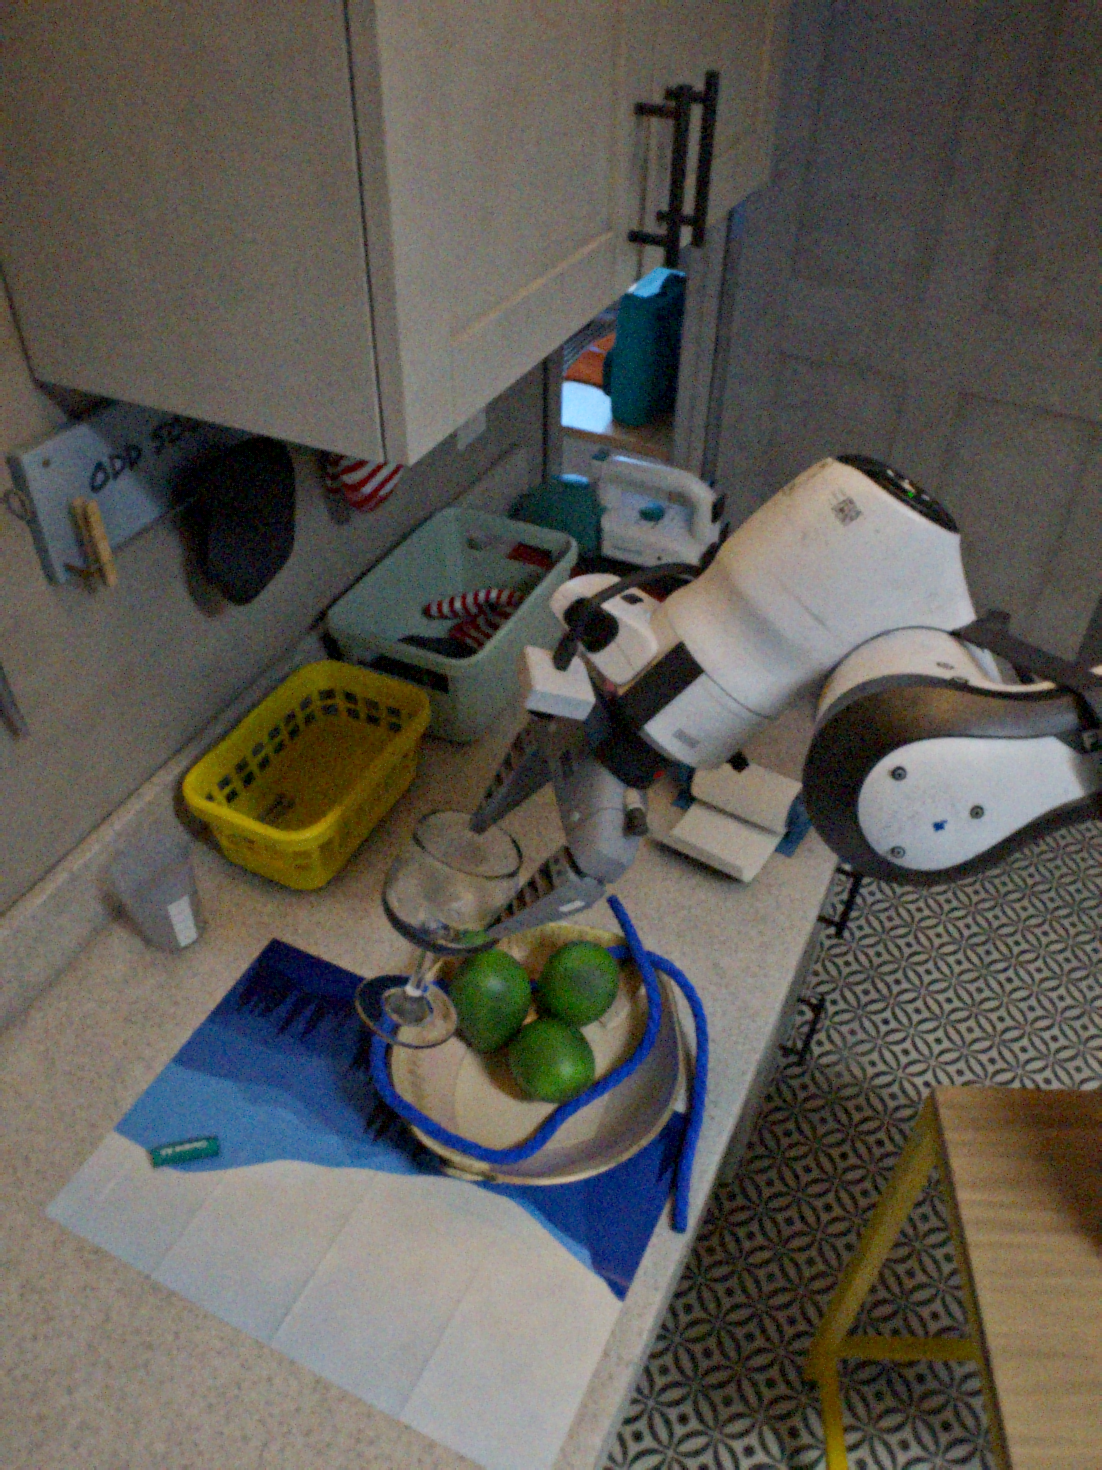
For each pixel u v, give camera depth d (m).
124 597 0.951
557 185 0.768
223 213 0.631
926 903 2.243
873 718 0.478
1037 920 2.211
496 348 0.743
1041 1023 2.027
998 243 2.030
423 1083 0.867
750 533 0.554
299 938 1.019
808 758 0.505
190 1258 0.795
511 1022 0.872
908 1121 1.877
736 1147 1.613
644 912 1.048
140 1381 0.731
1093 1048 1.986
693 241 0.929
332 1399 0.726
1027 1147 1.013
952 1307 1.641
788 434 2.464
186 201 0.637
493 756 1.209
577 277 0.826
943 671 0.499
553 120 0.733
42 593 0.865
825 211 2.144
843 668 0.553
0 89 0.645
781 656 0.553
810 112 2.046
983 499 2.338
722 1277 1.676
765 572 0.540
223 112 0.591
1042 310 2.065
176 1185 0.837
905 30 1.894
